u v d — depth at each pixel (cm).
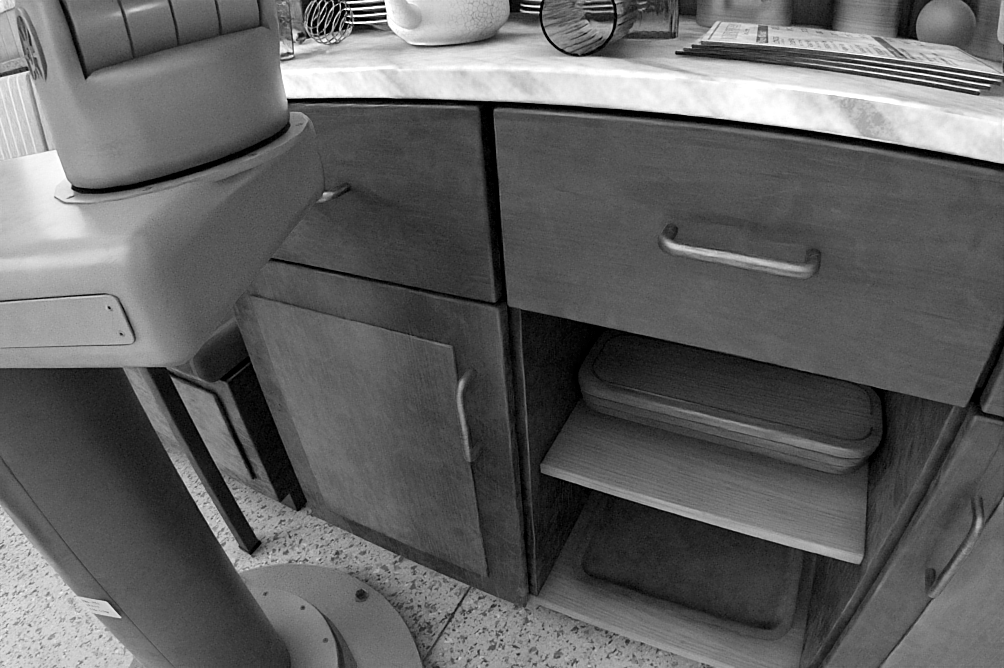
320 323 73.1
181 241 28.7
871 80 38.8
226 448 109.0
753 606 86.4
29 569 107.6
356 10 72.4
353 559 111.3
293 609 87.3
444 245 57.7
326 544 114.4
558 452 78.7
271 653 73.4
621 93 42.0
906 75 38.5
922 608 55.0
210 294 31.4
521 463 74.4
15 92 153.8
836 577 72.7
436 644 96.2
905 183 36.1
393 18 53.3
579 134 45.3
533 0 66.6
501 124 47.8
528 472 74.8
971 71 36.7
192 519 59.2
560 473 76.5
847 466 69.5
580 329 80.5
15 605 100.0
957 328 39.4
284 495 113.7
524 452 73.0
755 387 75.3
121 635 56.2
